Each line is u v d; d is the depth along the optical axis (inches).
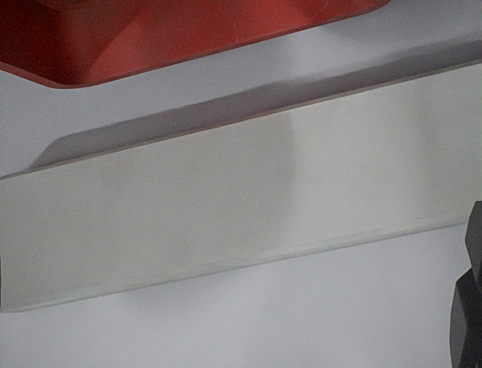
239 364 32.40
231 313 32.65
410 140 29.37
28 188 33.14
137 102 34.40
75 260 32.36
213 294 32.90
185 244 31.24
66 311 34.49
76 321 34.34
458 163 28.87
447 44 31.29
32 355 34.73
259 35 30.91
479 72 28.93
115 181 32.18
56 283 32.49
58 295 32.49
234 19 31.13
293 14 30.59
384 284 31.19
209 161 31.25
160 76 34.23
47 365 34.52
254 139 30.86
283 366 31.94
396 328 30.95
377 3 29.64
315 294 31.84
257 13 30.92
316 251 31.17
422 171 29.17
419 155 29.24
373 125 29.75
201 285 33.06
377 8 30.07
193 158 31.43
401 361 30.81
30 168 35.45
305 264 32.04
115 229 32.03
